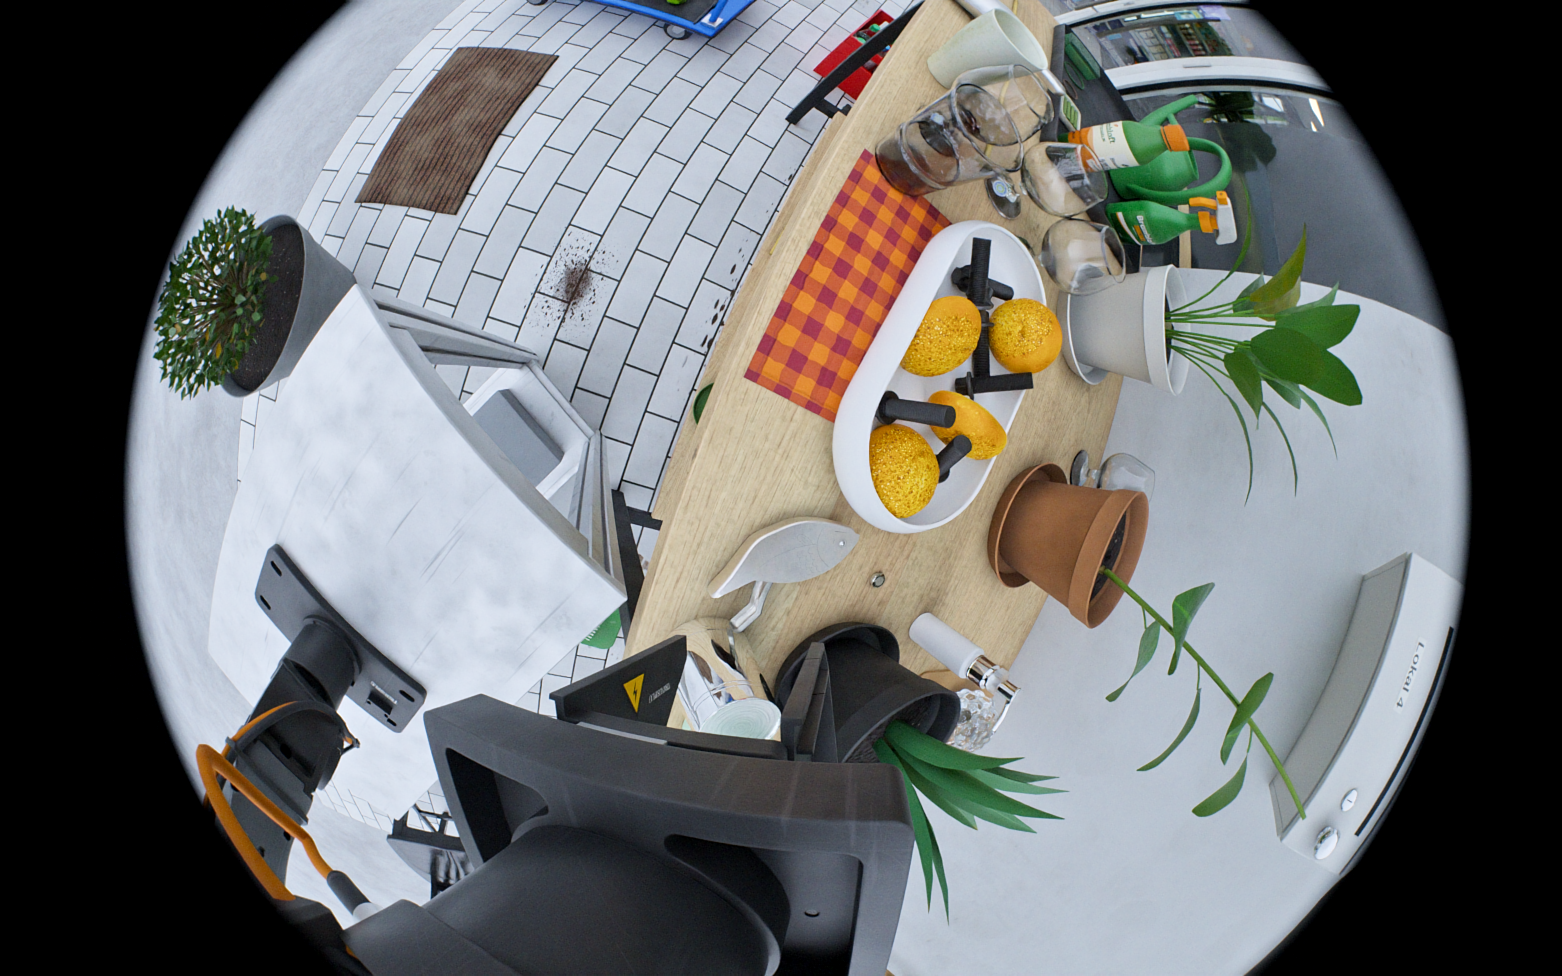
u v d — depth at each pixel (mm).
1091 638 504
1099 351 395
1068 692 504
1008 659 584
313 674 120
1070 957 236
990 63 200
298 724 79
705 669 264
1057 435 473
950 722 324
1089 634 509
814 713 105
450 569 219
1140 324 320
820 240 269
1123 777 370
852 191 267
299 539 146
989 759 209
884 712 269
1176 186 332
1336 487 203
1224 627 330
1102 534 323
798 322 281
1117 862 300
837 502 341
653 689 125
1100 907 269
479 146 585
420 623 213
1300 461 263
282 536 136
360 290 139
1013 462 438
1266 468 315
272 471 123
